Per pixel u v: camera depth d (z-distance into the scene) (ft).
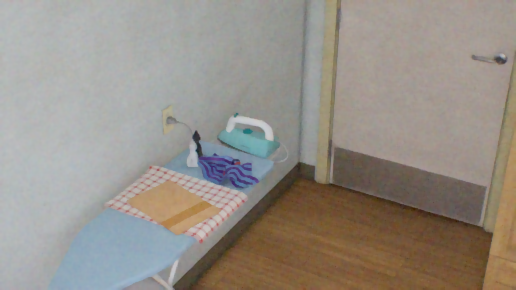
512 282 11.526
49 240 8.759
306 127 14.625
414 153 13.690
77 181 8.950
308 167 14.991
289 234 13.456
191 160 9.762
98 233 8.524
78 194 9.028
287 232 13.509
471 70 12.484
